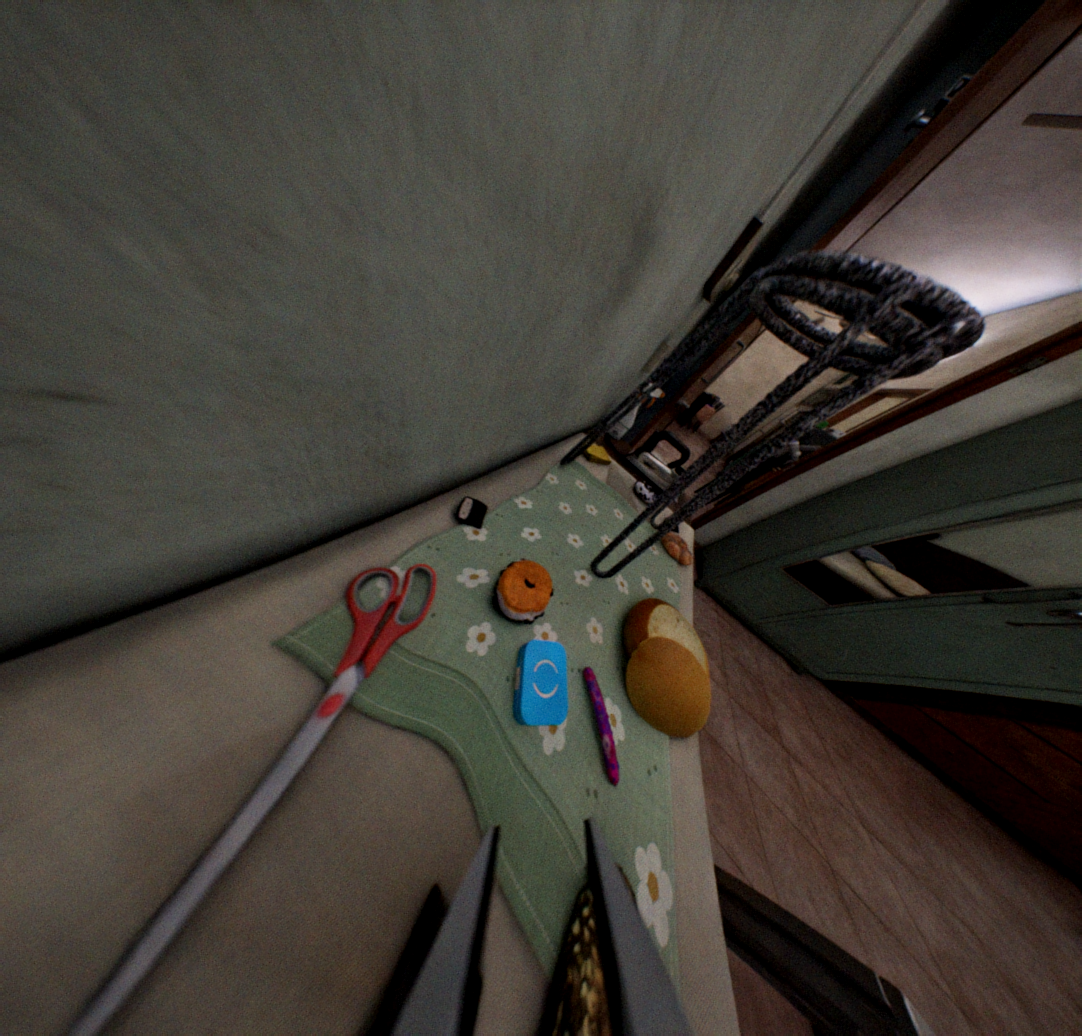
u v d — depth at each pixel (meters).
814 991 0.390
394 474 0.270
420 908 0.178
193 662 0.188
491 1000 0.179
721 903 0.461
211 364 0.135
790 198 0.831
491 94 0.149
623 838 0.238
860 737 1.830
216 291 0.123
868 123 0.973
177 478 0.158
